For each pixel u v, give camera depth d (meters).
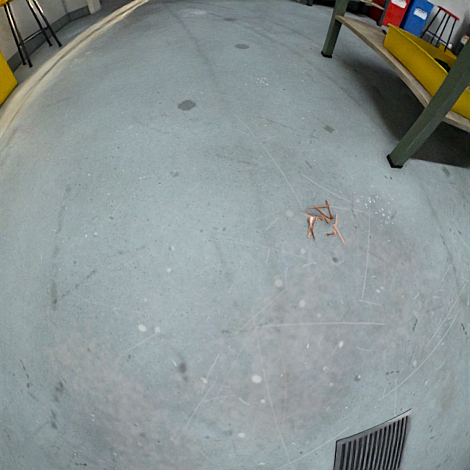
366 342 0.355
